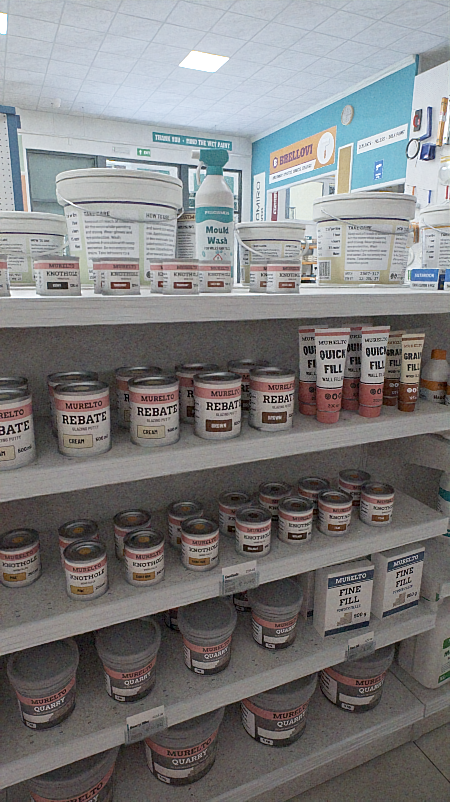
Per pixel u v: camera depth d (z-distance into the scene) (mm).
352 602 1138
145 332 1082
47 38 6744
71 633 832
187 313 788
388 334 1035
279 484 1158
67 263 730
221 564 972
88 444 805
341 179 8865
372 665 1217
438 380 1210
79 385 845
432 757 1311
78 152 10254
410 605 1236
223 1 5790
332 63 7474
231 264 1007
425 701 1314
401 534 1112
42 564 967
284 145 10453
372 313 936
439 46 6889
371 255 1400
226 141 11445
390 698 1323
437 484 1583
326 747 1182
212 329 1145
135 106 9481
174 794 1075
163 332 1099
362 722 1251
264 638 1097
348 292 996
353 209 1364
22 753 865
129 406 868
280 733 1164
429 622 1228
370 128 8113
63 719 918
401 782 1246
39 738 893
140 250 1135
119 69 7755
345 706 1274
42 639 815
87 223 1113
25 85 8452
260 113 9840
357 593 1136
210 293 896
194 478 1215
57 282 729
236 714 1271
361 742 1225
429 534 1152
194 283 817
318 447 959
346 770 1262
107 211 1094
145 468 821
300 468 1343
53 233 1239
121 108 9604
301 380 1043
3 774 841
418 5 5843
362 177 8393
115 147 10454
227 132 11188
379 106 7886
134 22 6293
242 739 1203
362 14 6056
